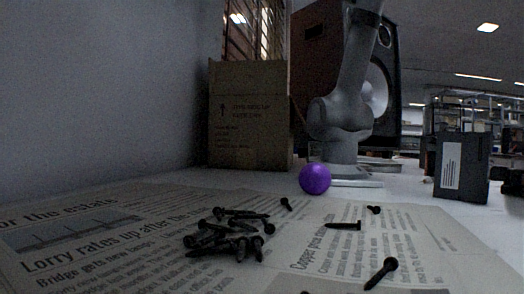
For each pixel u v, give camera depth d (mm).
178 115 570
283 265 126
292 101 607
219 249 134
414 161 1081
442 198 305
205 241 143
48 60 244
